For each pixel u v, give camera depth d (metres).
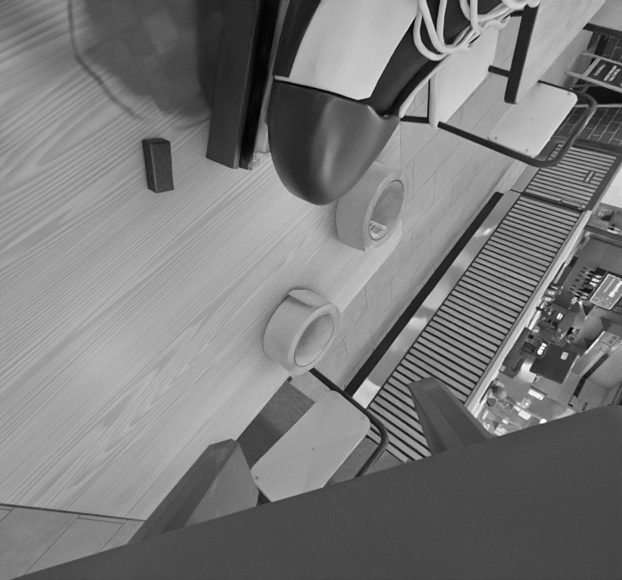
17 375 0.272
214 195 0.336
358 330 2.838
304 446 1.027
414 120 1.311
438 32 0.188
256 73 0.274
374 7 0.176
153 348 0.360
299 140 0.217
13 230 0.231
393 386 3.078
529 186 4.006
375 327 3.100
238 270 0.404
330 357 2.657
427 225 2.974
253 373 0.520
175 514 0.075
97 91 0.232
